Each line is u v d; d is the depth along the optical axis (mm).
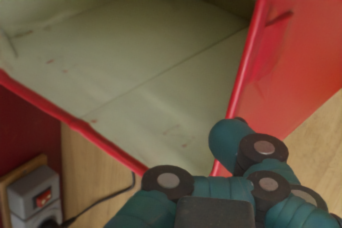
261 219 180
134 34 528
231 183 176
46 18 504
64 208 1077
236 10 600
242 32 574
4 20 462
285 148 214
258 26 279
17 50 468
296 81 397
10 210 911
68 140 939
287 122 443
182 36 545
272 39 303
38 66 458
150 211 158
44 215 927
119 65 485
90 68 471
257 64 305
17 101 800
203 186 172
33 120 855
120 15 550
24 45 477
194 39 544
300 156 677
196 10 588
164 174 172
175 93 475
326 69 455
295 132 661
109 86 459
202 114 463
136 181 894
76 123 414
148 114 446
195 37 548
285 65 355
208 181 175
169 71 494
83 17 533
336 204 687
